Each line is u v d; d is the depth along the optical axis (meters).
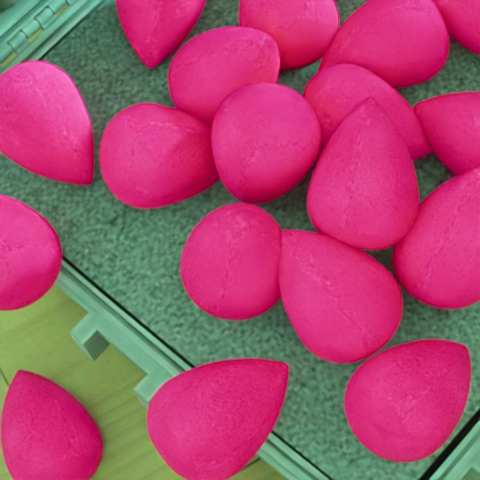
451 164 0.415
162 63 0.459
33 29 0.464
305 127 0.388
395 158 0.381
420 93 0.453
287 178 0.392
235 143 0.385
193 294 0.396
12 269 0.384
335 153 0.384
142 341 0.412
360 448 0.398
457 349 0.387
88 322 0.416
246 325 0.416
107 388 0.463
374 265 0.385
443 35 0.424
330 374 0.408
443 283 0.384
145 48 0.442
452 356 0.380
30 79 0.408
